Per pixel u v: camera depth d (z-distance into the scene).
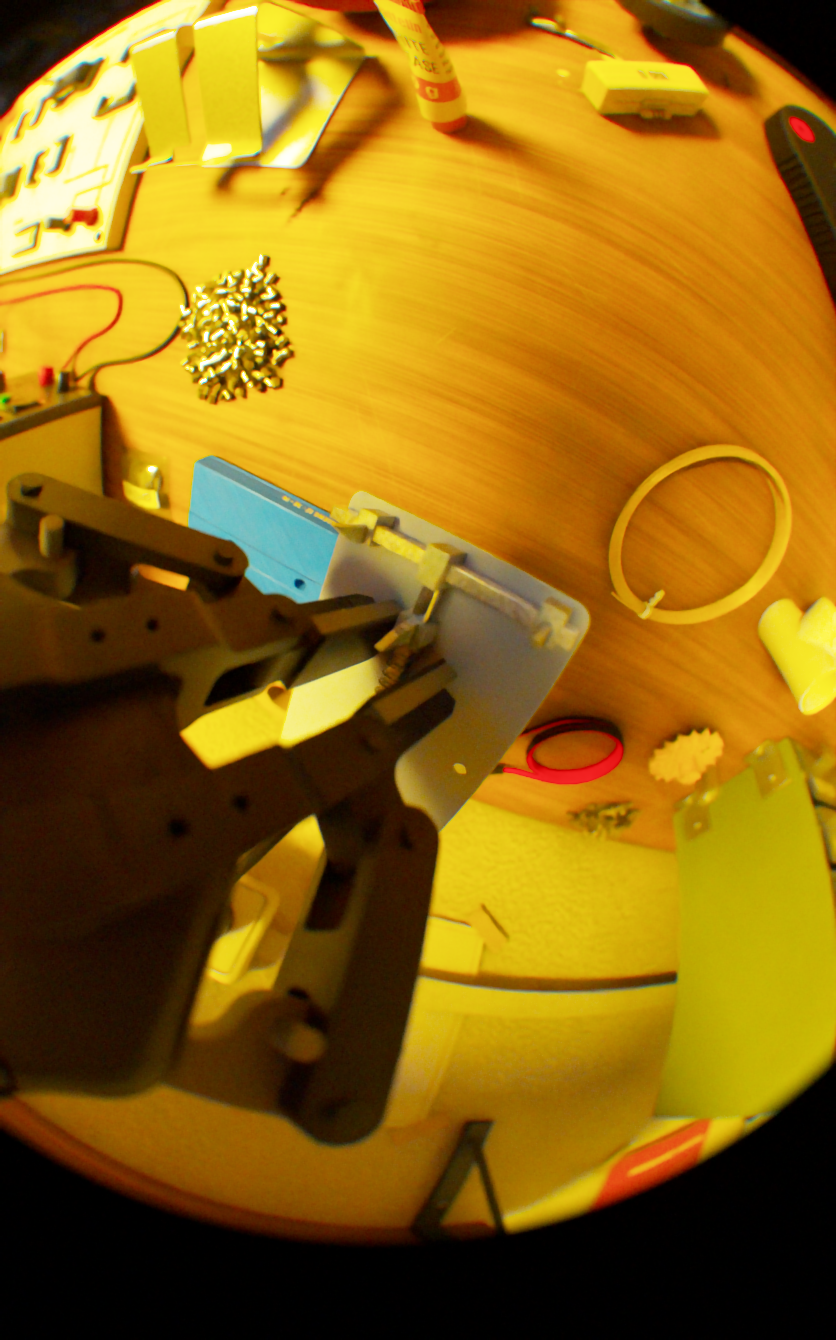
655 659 0.192
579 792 0.283
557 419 0.149
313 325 0.158
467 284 0.128
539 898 0.262
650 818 0.280
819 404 0.082
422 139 0.088
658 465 0.140
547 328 0.128
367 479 0.196
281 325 0.162
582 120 0.058
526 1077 0.103
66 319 0.188
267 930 0.188
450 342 0.146
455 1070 0.116
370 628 0.093
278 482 0.214
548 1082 0.093
